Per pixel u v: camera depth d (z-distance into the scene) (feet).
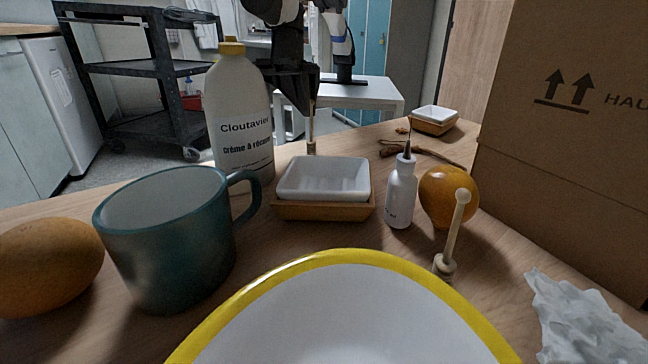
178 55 8.161
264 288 0.528
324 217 0.892
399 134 1.825
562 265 0.805
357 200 0.868
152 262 0.509
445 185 0.799
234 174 0.736
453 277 0.694
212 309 0.610
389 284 0.580
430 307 0.535
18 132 3.247
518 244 0.878
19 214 0.858
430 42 6.990
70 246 0.554
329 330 0.545
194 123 6.113
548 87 0.778
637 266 0.665
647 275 0.652
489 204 1.020
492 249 0.849
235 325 0.470
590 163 0.717
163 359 0.513
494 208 1.003
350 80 2.974
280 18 1.133
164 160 5.465
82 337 0.539
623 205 0.671
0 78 3.127
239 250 0.777
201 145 6.271
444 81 6.827
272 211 0.956
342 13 2.161
